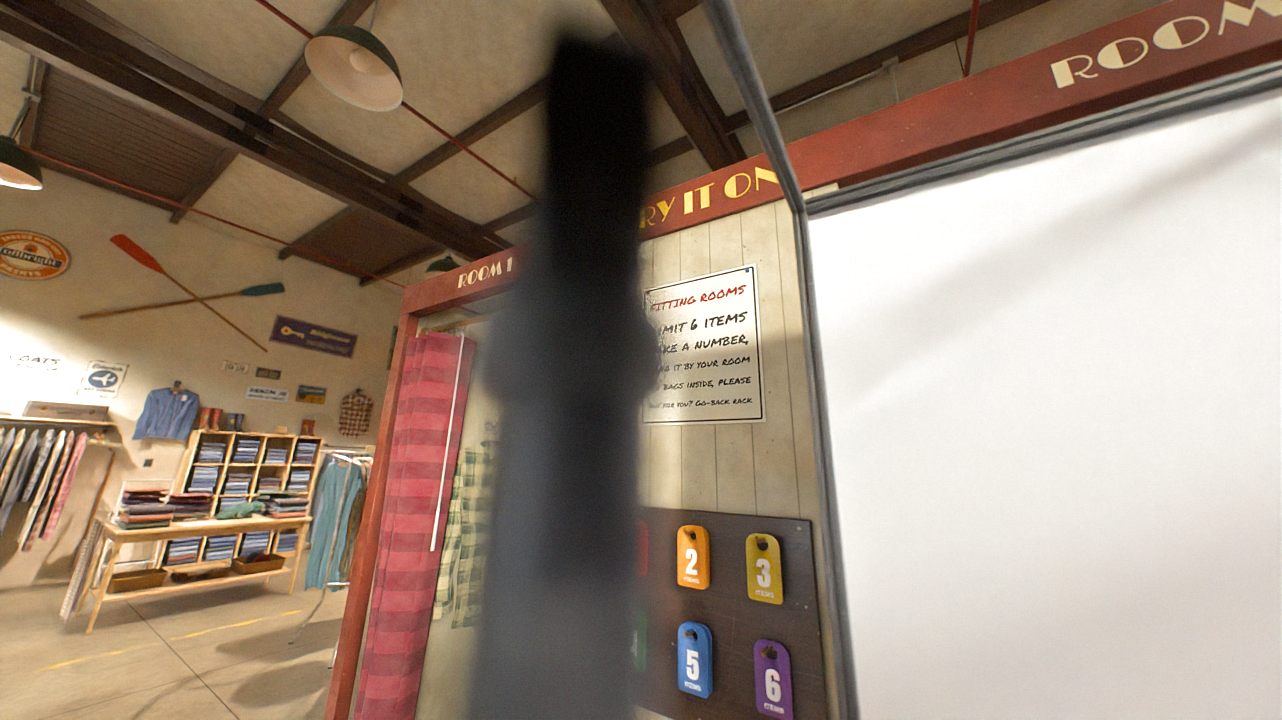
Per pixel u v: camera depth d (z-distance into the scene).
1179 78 0.629
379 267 7.243
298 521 4.535
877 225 0.582
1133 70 0.648
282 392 6.506
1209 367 0.391
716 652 0.768
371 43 2.397
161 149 4.556
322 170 4.275
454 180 4.873
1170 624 0.367
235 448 5.830
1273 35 0.576
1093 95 0.668
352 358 7.405
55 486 4.314
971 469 0.464
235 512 4.299
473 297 1.549
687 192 1.076
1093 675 0.383
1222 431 0.378
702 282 0.995
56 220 4.920
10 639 3.205
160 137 4.382
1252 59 0.598
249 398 6.167
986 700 0.415
